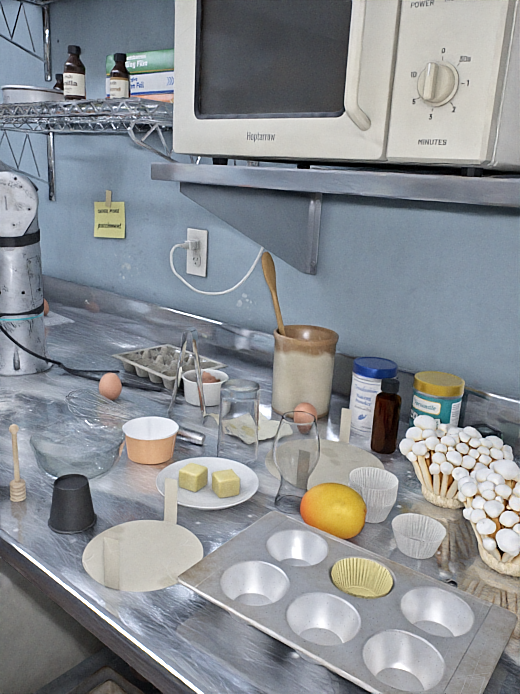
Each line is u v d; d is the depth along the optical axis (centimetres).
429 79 65.9
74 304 187.5
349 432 108.2
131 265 173.8
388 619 60.7
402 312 121.8
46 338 163.0
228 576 67.1
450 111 68.0
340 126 77.1
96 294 179.5
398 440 111.3
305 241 130.4
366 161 79.0
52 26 178.5
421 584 66.3
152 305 164.2
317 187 79.1
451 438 87.0
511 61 66.7
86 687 131.6
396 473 98.7
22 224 126.4
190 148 94.4
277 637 57.7
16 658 136.0
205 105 92.2
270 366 140.6
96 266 184.6
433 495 89.0
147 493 88.5
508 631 60.0
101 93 169.5
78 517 78.1
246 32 85.1
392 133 72.8
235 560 68.6
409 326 121.3
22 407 116.7
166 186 159.1
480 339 112.6
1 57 198.4
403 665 58.8
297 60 80.6
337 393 129.7
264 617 60.0
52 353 150.6
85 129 176.8
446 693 52.3
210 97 91.3
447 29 66.7
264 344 140.8
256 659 59.4
